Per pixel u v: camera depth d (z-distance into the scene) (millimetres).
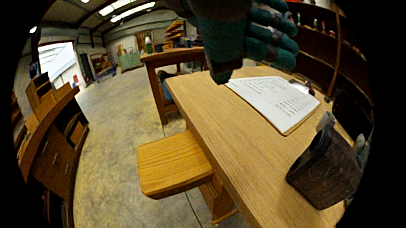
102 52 6044
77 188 446
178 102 216
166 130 1137
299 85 243
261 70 401
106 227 276
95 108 1741
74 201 309
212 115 170
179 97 225
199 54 929
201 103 200
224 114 170
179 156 145
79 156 765
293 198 50
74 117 866
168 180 116
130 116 1391
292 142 106
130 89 2280
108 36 6144
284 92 216
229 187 90
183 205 542
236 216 434
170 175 122
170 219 454
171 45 1721
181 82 297
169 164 135
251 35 57
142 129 1166
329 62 461
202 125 153
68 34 1372
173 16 7586
